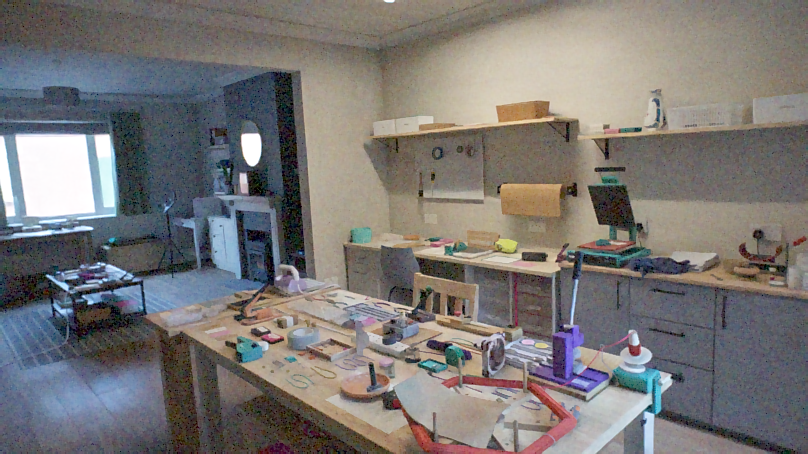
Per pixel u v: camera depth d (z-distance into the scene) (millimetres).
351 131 4666
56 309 5177
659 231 3195
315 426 2007
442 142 4381
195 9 3580
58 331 4872
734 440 2546
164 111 7841
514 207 3808
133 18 3381
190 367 2455
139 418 3083
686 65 2966
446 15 4093
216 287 6353
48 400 3394
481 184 4137
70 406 3290
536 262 3424
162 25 3507
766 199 2767
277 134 5729
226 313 2563
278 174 5826
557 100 3584
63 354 4239
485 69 3993
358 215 4782
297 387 1673
